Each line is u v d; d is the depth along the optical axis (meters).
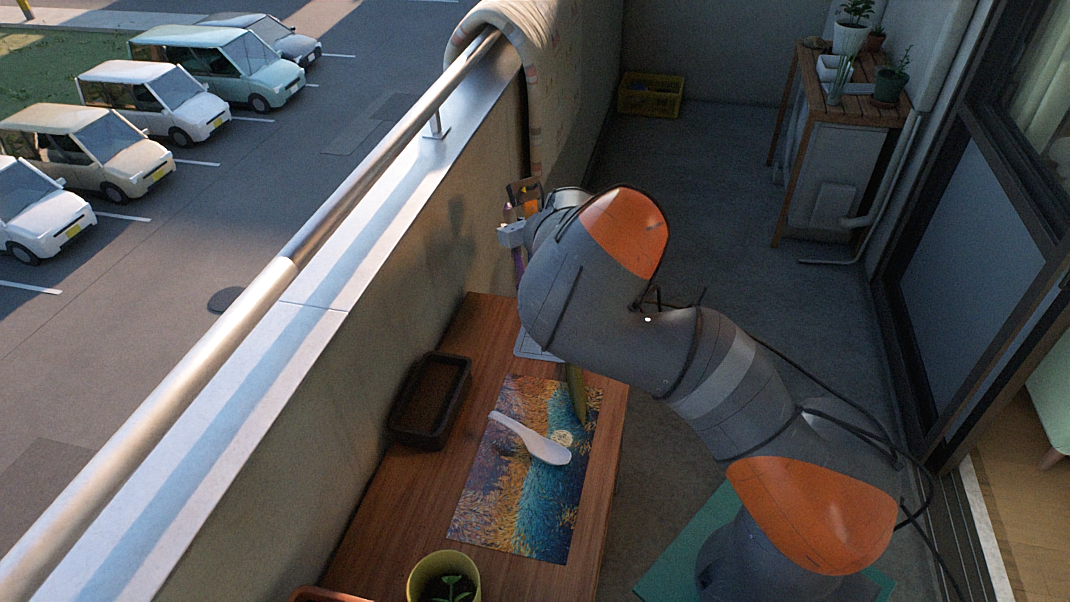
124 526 0.700
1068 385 1.814
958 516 1.855
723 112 3.972
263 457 0.819
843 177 2.605
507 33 1.629
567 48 2.020
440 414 1.199
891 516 0.713
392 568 1.013
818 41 2.870
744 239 2.937
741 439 0.718
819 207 2.677
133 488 0.737
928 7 2.426
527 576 0.999
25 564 0.571
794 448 0.700
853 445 0.728
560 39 1.911
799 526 0.699
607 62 3.492
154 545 0.682
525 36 1.656
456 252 1.456
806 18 3.626
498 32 1.687
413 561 1.022
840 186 2.606
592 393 1.280
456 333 1.425
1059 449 1.841
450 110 1.510
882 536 0.702
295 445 0.892
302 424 0.903
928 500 0.756
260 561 0.846
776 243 2.858
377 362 1.122
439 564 0.966
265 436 0.797
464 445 1.192
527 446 1.142
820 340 2.426
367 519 1.080
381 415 1.172
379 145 1.172
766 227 3.007
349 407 1.040
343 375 1.003
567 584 0.988
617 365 0.723
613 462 1.156
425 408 1.211
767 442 0.702
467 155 1.433
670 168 3.451
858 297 2.610
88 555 0.675
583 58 2.727
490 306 1.492
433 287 1.343
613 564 1.775
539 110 1.770
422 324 1.311
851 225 2.644
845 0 3.021
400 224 1.145
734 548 0.933
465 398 1.280
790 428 0.706
